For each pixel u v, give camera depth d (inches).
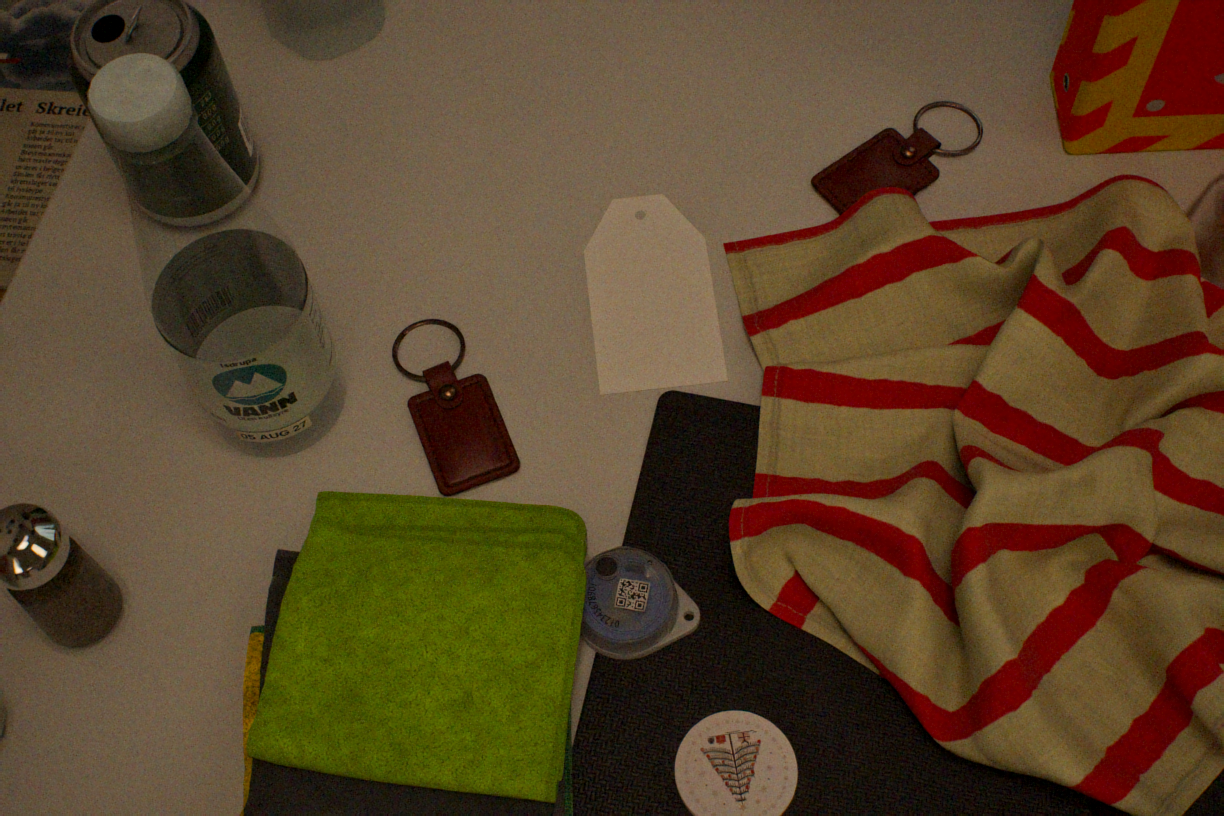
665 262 29.73
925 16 32.34
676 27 32.50
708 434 27.90
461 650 25.08
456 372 28.84
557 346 29.00
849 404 27.90
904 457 27.23
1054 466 27.13
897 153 30.42
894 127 31.03
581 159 31.01
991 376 27.23
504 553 26.20
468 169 31.02
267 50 32.72
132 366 29.22
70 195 31.17
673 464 27.66
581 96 31.76
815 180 30.27
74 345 29.50
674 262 29.72
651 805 24.83
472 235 30.27
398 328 29.34
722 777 24.85
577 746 25.34
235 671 26.29
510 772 23.95
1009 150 30.63
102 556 27.41
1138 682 25.34
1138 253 28.67
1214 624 24.78
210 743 25.72
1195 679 24.20
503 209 30.52
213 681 26.23
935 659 25.06
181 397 28.85
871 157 30.44
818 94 31.50
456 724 24.51
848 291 28.51
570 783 24.89
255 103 32.06
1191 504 26.70
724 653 25.97
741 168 30.73
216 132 28.47
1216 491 26.83
